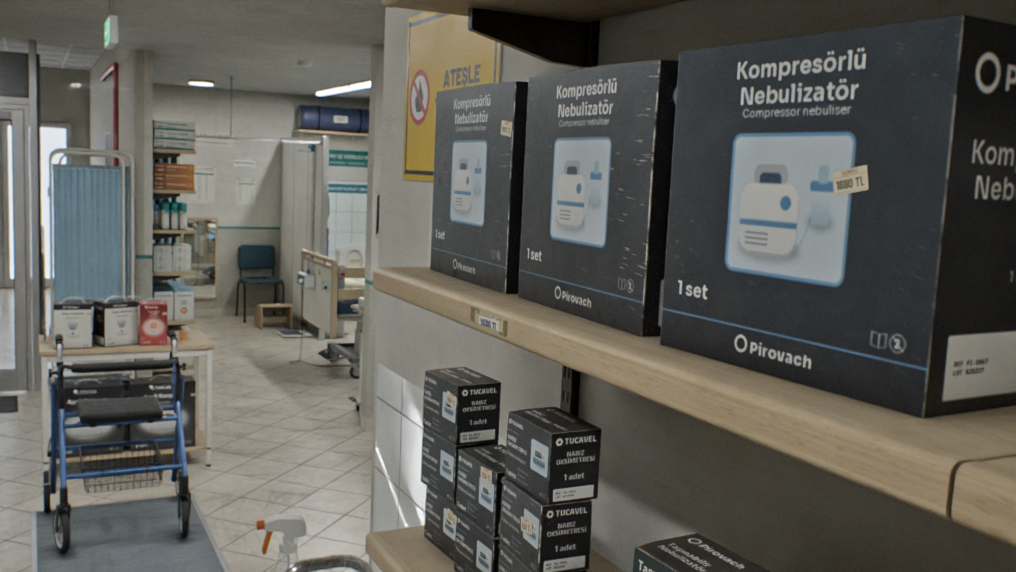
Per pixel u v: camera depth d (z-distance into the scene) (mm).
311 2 4694
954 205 501
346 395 7487
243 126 10864
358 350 8388
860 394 546
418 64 1706
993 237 522
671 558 758
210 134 10709
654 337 734
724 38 964
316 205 9791
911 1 760
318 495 5201
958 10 722
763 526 922
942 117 497
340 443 6194
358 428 6564
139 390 5406
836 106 558
